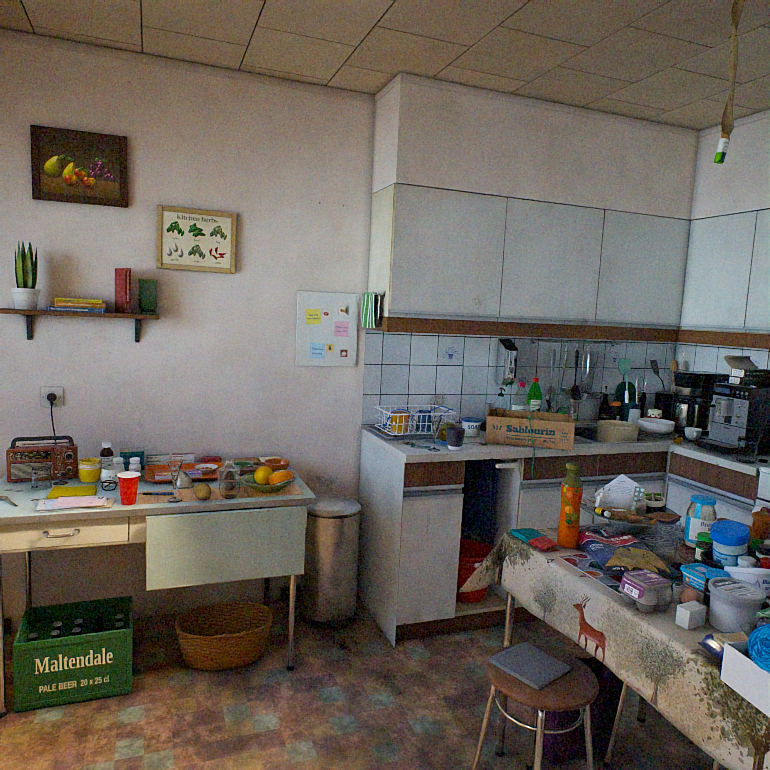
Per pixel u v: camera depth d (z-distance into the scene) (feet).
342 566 9.427
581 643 5.413
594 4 6.676
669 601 4.926
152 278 8.977
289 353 9.821
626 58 7.998
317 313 9.865
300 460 10.109
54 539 7.054
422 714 7.537
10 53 8.037
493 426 9.587
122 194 8.636
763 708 3.710
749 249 9.896
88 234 8.617
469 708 7.695
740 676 3.884
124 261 8.819
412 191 9.092
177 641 8.908
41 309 8.532
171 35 7.946
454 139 9.219
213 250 9.166
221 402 9.546
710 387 11.114
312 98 9.445
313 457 10.180
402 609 8.947
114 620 8.375
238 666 8.306
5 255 8.302
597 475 9.891
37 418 8.685
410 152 9.005
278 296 9.646
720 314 10.396
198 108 8.904
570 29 7.273
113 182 8.591
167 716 7.284
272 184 9.400
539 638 9.466
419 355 10.616
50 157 8.288
